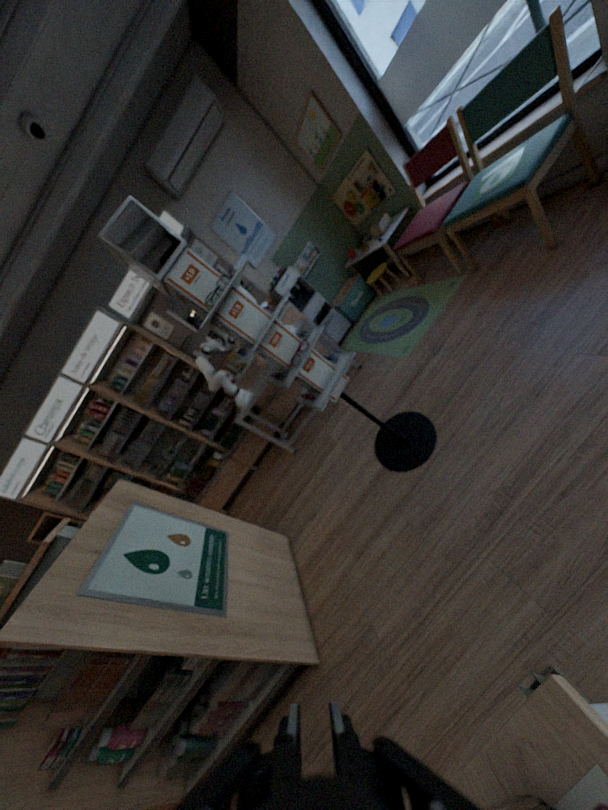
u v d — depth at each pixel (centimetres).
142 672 122.7
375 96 166.3
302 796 6.1
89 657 86.6
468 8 115.0
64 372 213.6
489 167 135.3
